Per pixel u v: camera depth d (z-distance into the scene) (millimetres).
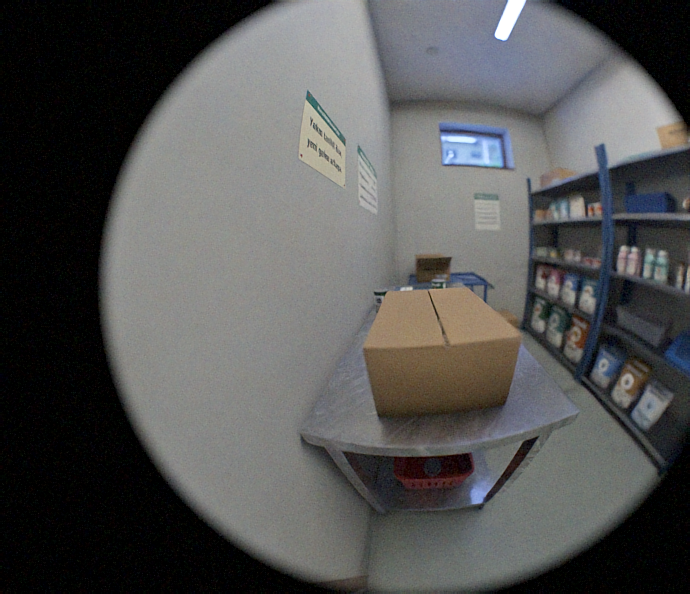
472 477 538
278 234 278
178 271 97
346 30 281
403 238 2060
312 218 396
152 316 62
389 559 229
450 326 332
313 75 251
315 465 267
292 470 197
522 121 1646
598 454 487
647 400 439
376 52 761
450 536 339
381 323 359
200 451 66
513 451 753
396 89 1417
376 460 696
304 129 296
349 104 521
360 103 646
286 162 268
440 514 462
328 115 388
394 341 290
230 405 138
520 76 995
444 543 306
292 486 176
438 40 718
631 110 409
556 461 586
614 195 967
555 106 1247
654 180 510
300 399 296
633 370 636
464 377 286
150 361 51
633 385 590
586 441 615
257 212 219
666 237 529
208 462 67
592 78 557
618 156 773
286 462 194
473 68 1034
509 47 657
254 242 220
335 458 295
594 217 969
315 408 313
